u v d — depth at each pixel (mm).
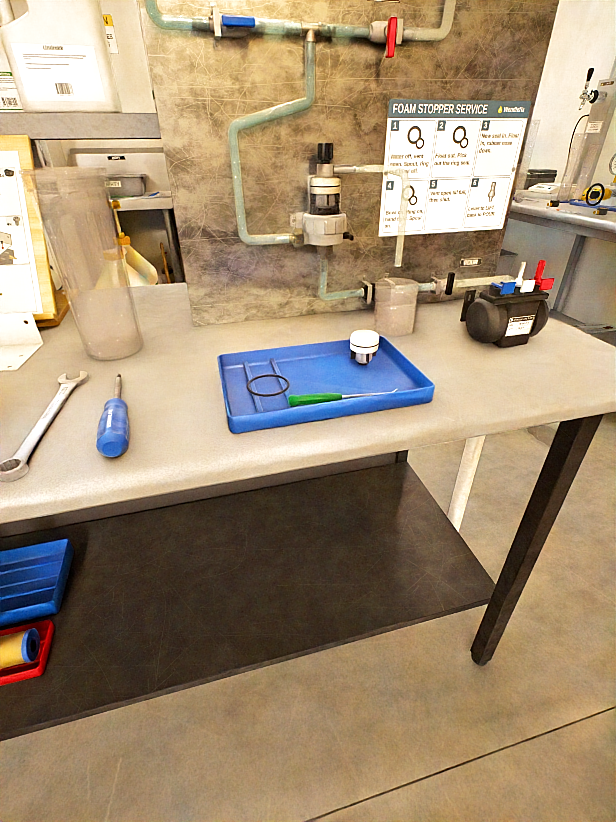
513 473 1748
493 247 827
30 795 898
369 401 501
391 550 1124
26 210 748
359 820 861
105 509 1227
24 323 671
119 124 814
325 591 1024
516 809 873
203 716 1018
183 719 1014
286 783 911
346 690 1064
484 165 736
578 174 2365
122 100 2599
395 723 1003
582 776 918
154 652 905
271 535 1170
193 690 1067
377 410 513
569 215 1847
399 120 664
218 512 1244
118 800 890
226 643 920
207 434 478
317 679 1086
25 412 520
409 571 1069
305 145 649
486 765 935
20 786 910
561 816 864
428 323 760
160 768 935
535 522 810
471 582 1041
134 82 2569
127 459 441
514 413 518
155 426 492
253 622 959
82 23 780
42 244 753
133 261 1188
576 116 2536
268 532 1179
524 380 579
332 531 1180
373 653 1140
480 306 651
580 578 1330
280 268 740
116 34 2437
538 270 638
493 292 634
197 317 748
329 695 1055
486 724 1000
